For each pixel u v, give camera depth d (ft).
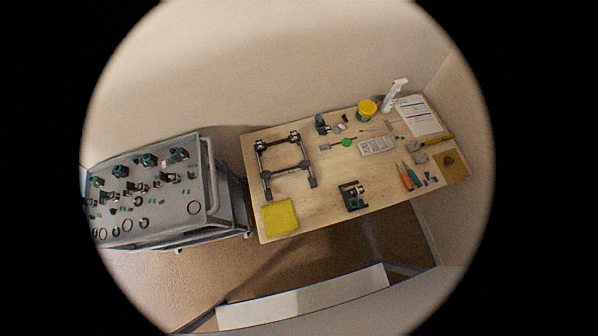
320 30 1.987
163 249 4.191
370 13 1.887
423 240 4.626
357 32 2.103
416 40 2.358
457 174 2.840
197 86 2.244
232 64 2.112
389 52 2.500
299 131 3.330
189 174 2.611
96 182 2.590
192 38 1.692
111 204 2.564
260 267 4.644
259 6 1.597
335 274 4.481
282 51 2.130
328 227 4.942
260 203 2.860
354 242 4.752
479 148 2.667
